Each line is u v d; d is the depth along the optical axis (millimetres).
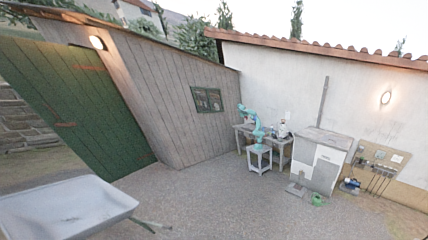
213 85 2893
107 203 1625
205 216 2131
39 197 1368
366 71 2353
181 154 2811
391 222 2758
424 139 2499
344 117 2858
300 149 2679
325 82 2593
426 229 2773
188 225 1967
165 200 2237
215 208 2283
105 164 2177
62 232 1315
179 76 2351
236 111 3630
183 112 2587
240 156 3819
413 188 3012
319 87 2768
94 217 1478
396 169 2928
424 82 2140
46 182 2119
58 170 2342
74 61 1754
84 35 1847
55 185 1451
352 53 2194
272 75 3024
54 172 2294
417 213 3149
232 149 3965
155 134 2455
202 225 2005
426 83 2136
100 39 1727
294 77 2863
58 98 1682
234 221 2150
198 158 3160
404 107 2388
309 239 2128
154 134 2471
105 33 1660
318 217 2523
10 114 2347
